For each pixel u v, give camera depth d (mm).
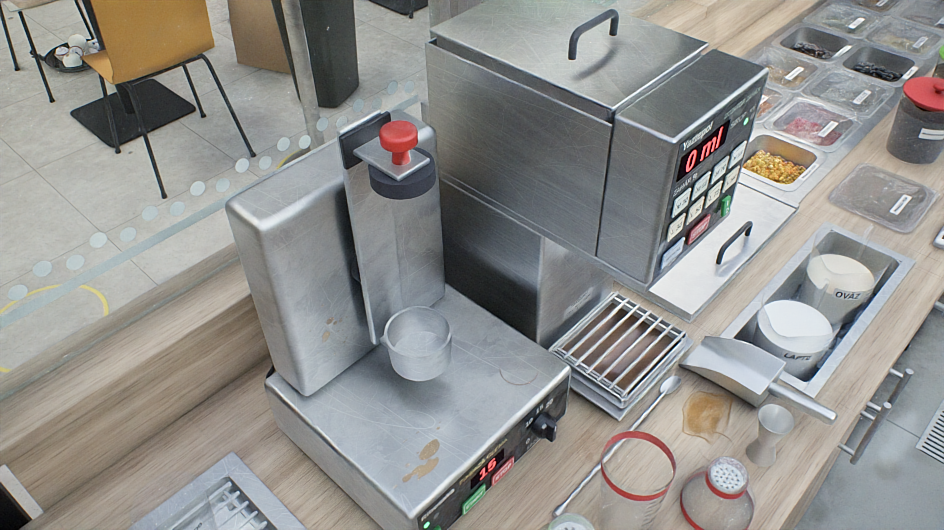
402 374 932
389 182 733
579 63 849
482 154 968
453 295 1097
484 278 1120
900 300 1244
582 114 808
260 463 1040
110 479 1026
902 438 2088
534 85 847
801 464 1023
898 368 2267
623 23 919
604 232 880
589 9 950
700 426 1070
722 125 813
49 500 993
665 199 793
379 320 954
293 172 832
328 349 942
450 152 1015
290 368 934
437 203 968
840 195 1450
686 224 871
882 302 1239
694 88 814
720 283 1260
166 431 1081
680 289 1251
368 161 752
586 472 1020
